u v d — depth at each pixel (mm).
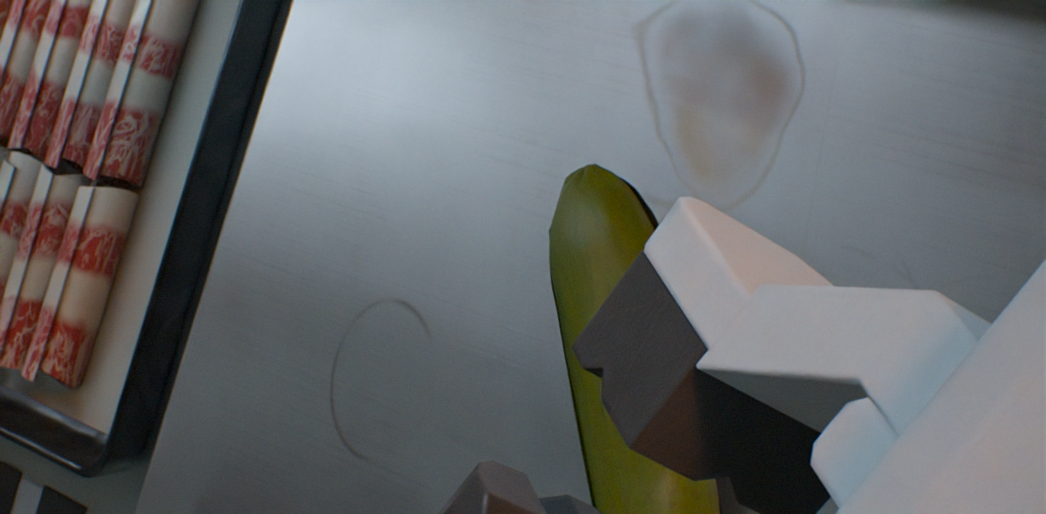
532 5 751
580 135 727
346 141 797
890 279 641
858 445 150
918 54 649
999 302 618
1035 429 127
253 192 823
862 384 152
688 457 174
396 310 766
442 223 759
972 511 129
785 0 683
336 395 777
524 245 734
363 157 789
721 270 172
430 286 757
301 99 816
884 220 646
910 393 148
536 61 745
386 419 759
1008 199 622
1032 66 624
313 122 809
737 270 172
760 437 175
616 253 661
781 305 164
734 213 681
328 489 771
